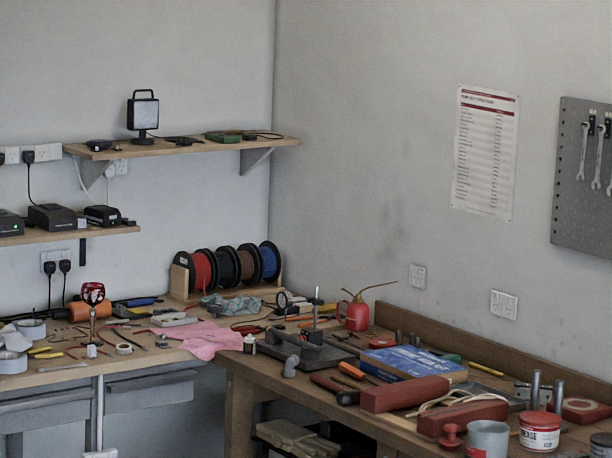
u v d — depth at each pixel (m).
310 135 6.037
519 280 5.213
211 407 6.321
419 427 4.641
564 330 5.072
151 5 5.814
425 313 5.602
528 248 5.167
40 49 5.584
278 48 6.148
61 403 5.180
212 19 5.981
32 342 5.411
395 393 4.828
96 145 5.600
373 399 4.788
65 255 5.784
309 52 5.995
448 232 5.467
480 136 5.296
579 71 4.919
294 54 6.070
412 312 5.641
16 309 5.723
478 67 5.275
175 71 5.928
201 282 5.986
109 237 5.895
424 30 5.470
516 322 5.242
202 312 5.866
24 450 5.853
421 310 5.618
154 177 5.961
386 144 5.687
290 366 5.140
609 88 4.829
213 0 5.967
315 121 6.005
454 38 5.354
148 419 6.153
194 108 6.008
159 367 5.386
